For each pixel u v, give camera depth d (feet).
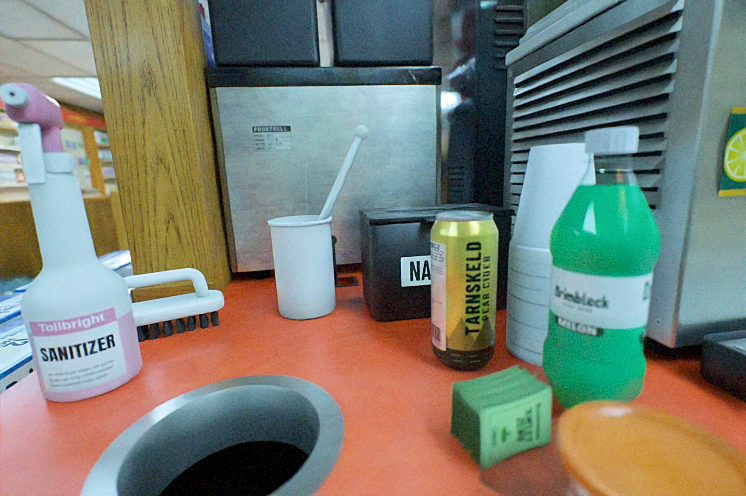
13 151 15.047
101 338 1.120
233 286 2.255
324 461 0.836
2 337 1.679
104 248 11.418
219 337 1.535
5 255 11.052
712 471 0.507
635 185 0.829
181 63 1.763
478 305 1.126
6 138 14.750
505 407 0.791
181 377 1.234
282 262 1.637
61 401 1.103
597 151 0.842
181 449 1.066
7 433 0.989
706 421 0.923
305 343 1.446
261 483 1.735
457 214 1.245
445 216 1.204
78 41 10.645
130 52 1.723
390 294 1.586
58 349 1.067
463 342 1.152
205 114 2.038
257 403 1.162
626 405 0.640
